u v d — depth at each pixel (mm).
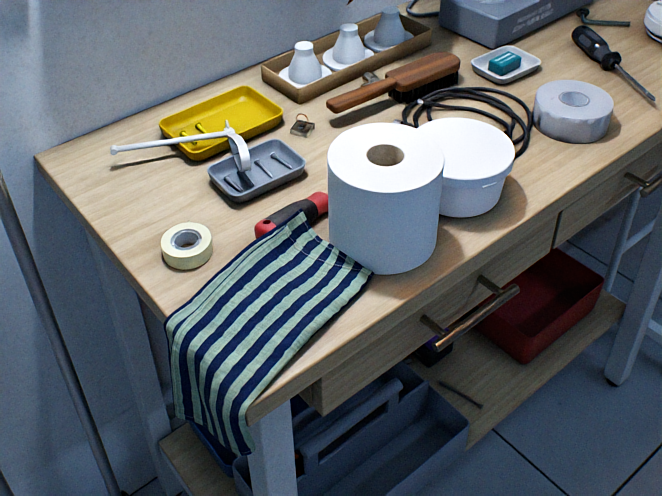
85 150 971
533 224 842
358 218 729
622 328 1514
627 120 969
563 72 1074
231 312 722
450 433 1292
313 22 1176
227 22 1069
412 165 728
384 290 748
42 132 963
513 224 818
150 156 954
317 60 1067
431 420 1320
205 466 1273
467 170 791
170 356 718
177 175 918
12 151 949
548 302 1528
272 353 678
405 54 1130
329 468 1186
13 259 1028
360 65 1076
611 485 1435
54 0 890
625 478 1445
